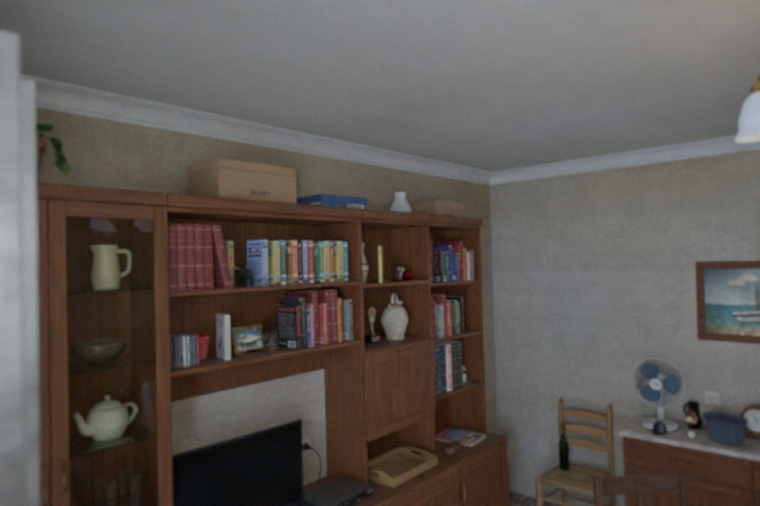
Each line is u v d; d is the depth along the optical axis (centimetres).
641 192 359.5
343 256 278.0
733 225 325.1
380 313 332.5
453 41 170.8
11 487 53.6
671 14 156.1
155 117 230.4
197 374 241.4
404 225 314.6
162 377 197.8
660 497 313.7
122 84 201.7
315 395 293.0
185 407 237.8
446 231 382.9
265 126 264.5
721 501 293.5
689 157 339.9
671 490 232.6
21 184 58.8
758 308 315.6
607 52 183.6
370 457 321.5
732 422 292.5
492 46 175.7
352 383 282.9
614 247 371.2
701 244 336.3
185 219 238.1
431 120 265.1
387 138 300.6
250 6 144.2
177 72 191.0
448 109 246.8
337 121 262.1
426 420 323.5
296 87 210.6
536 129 289.5
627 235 365.5
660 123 284.0
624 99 238.9
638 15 156.1
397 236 338.2
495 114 257.5
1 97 54.1
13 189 54.6
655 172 353.8
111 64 181.9
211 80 200.1
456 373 345.4
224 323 227.4
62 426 173.0
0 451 53.0
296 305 255.7
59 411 172.5
